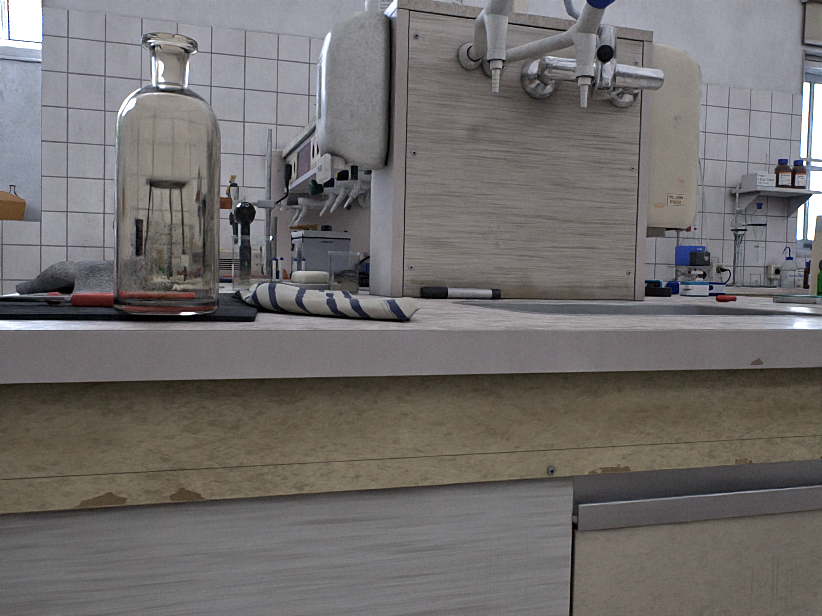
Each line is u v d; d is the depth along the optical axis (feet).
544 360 1.819
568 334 1.836
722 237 14.133
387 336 1.698
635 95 4.062
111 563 1.672
